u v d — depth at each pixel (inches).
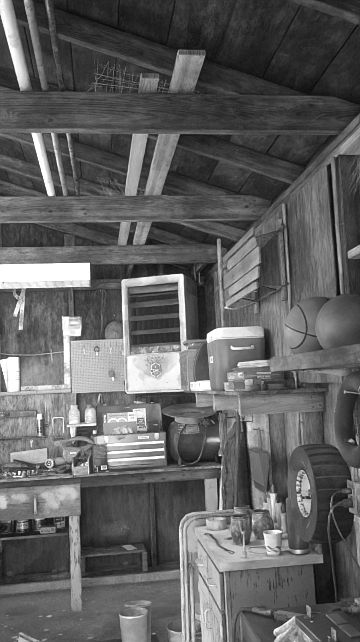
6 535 185.51
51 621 165.62
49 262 179.47
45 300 206.08
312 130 90.87
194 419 188.20
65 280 177.09
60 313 206.25
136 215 135.20
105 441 182.62
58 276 176.57
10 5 67.58
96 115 86.88
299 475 99.18
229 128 89.23
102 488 201.73
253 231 115.08
